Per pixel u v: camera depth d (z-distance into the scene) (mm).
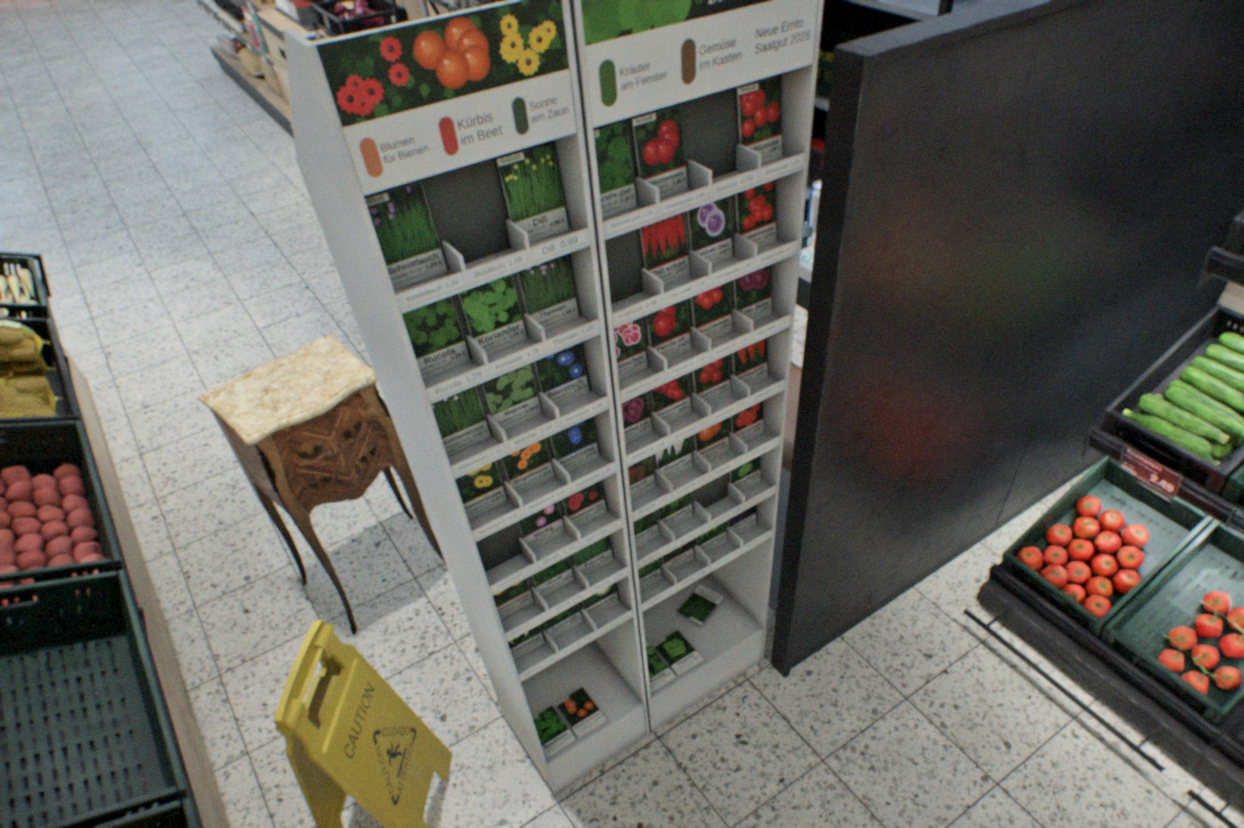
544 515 1417
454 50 825
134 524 2687
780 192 1277
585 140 979
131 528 2502
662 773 1993
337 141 812
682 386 1428
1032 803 1901
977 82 1210
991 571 2204
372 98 806
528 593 1515
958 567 2416
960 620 2280
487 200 1007
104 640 1692
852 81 1081
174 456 2928
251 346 3422
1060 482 2599
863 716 2080
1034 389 2018
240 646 2315
